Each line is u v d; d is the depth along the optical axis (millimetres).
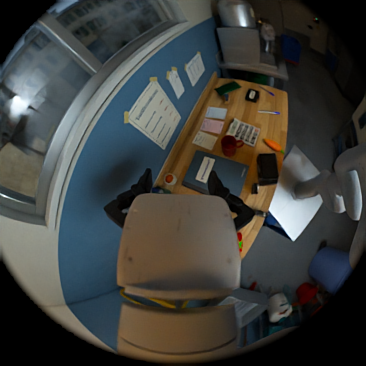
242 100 718
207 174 632
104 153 374
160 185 710
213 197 127
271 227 807
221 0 269
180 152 756
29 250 111
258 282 781
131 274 52
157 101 491
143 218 96
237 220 114
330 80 904
